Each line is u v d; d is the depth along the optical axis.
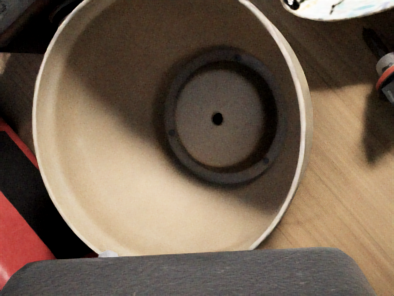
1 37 0.397
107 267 0.051
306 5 0.350
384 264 0.383
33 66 0.469
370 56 0.370
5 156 0.439
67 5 0.401
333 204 0.391
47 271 0.051
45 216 0.419
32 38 0.424
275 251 0.053
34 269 0.051
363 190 0.382
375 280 0.386
